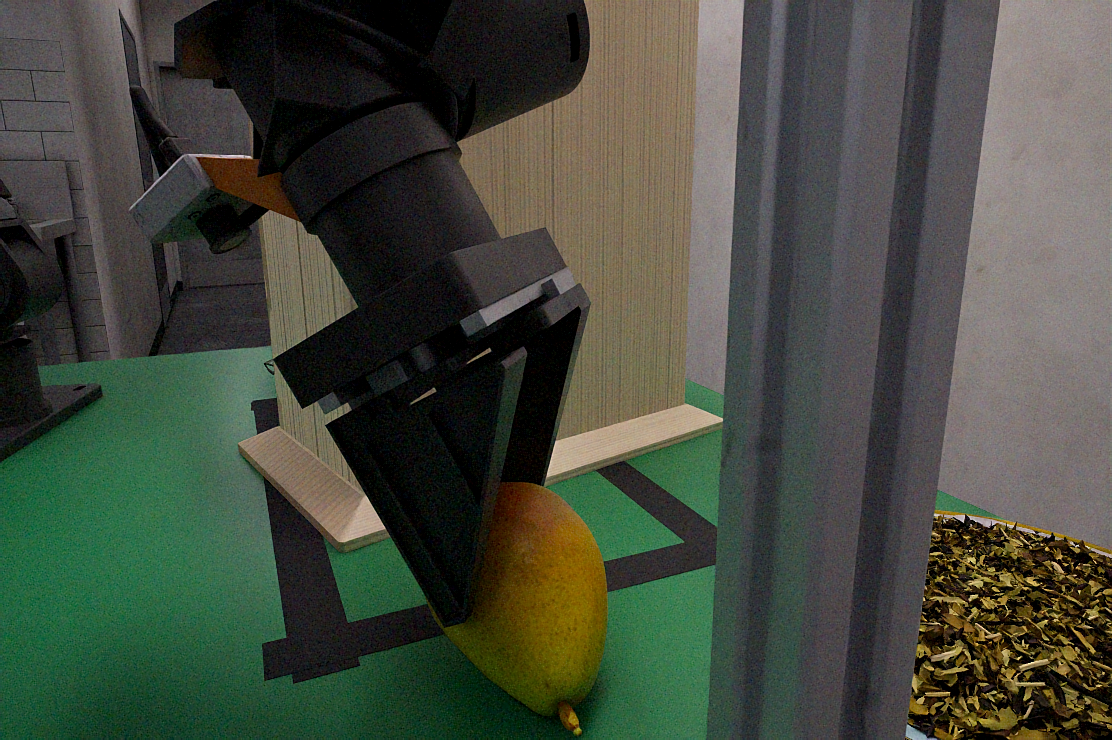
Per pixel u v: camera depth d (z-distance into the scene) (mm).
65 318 2669
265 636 299
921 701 229
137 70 5420
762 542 97
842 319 78
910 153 81
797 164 86
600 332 477
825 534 84
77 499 431
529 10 259
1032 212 554
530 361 293
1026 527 346
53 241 2467
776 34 82
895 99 74
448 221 233
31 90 2484
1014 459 588
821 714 90
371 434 236
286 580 341
